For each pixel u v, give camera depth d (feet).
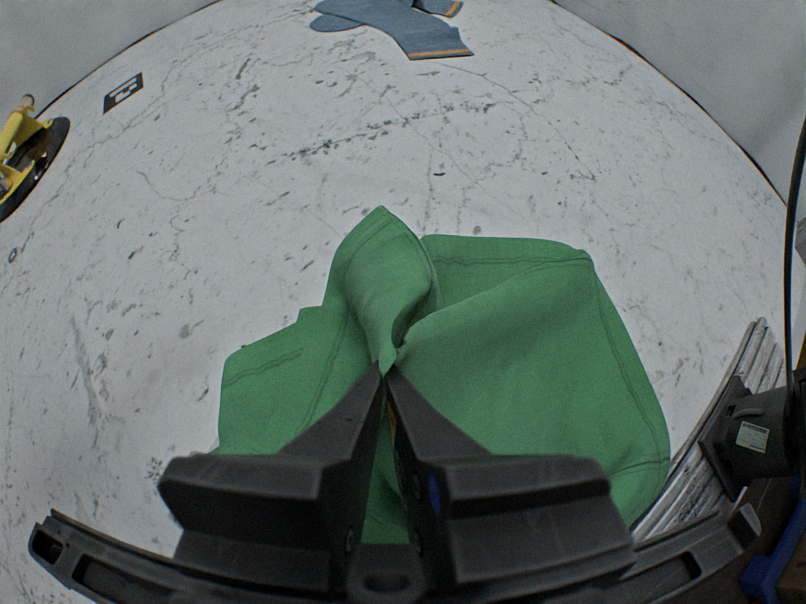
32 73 0.854
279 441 0.542
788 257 0.274
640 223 0.845
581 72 1.134
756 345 0.651
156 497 0.533
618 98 1.088
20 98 0.886
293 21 1.208
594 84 1.107
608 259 0.792
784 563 1.778
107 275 0.713
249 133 0.901
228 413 0.541
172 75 1.060
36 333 0.631
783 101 0.764
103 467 0.537
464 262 0.736
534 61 1.128
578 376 0.669
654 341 0.716
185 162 0.858
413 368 0.461
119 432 0.574
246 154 0.867
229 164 0.853
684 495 0.517
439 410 0.511
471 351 0.550
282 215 0.792
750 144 1.066
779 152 0.938
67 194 0.819
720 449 0.519
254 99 0.966
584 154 0.929
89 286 0.698
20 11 0.484
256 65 1.053
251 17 1.253
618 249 0.805
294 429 0.571
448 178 0.853
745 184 1.000
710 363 0.699
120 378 0.620
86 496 0.500
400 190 0.831
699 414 0.648
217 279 0.724
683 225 0.861
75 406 0.578
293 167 0.850
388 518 0.519
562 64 1.143
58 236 0.754
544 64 1.126
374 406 0.322
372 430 0.318
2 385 0.552
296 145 0.882
